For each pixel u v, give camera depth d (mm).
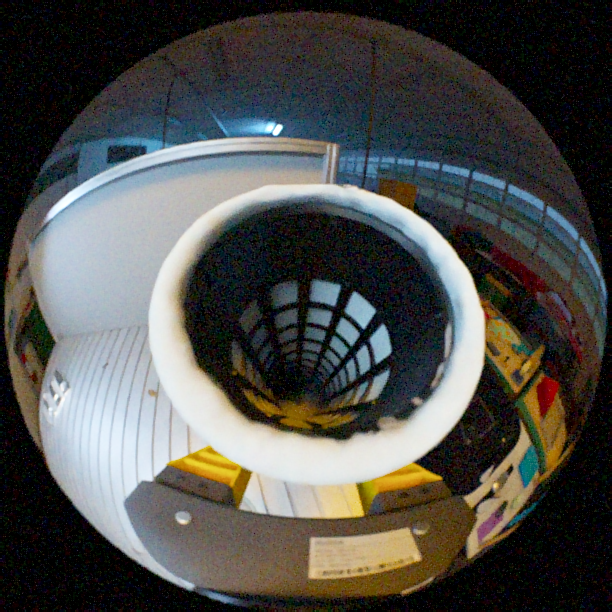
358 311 148
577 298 1136
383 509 55
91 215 411
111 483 243
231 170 538
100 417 398
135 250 576
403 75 983
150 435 423
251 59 917
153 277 665
